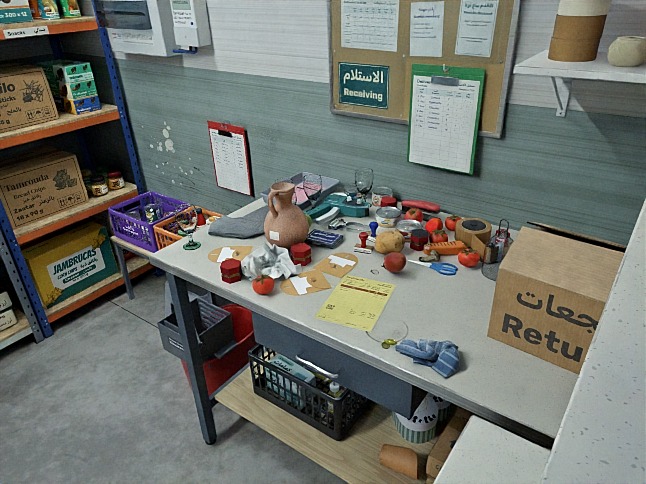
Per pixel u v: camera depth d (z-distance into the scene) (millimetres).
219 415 2037
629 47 1033
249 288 1325
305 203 1733
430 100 1523
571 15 1099
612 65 1082
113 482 1788
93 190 2606
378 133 1722
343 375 1194
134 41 2170
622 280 330
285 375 1661
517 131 1440
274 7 1764
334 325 1176
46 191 2378
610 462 212
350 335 1142
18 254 2290
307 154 1958
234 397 1833
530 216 1522
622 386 249
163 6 2016
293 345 1267
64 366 2327
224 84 2071
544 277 983
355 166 1841
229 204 2389
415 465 1479
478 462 798
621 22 1194
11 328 2401
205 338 1903
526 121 1414
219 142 2214
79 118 2357
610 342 278
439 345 1100
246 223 1649
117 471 1826
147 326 2568
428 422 1584
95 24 2305
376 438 1653
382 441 1642
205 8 1946
